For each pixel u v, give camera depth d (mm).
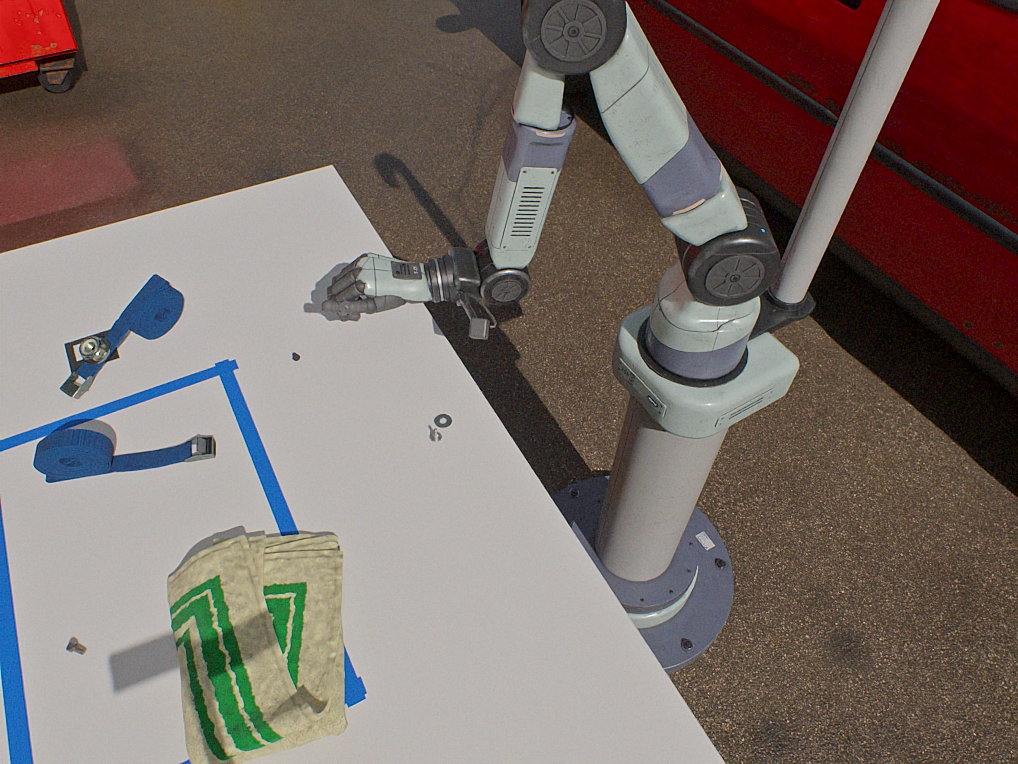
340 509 925
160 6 3521
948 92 1652
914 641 1654
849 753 1503
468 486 951
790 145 2108
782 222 2593
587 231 2536
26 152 2746
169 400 1027
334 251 1233
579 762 748
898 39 848
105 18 3430
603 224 2562
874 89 895
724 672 1600
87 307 1136
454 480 956
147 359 1073
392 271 998
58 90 2995
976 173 1669
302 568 852
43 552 878
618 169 2771
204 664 765
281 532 903
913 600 1715
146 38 3319
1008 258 1678
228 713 737
